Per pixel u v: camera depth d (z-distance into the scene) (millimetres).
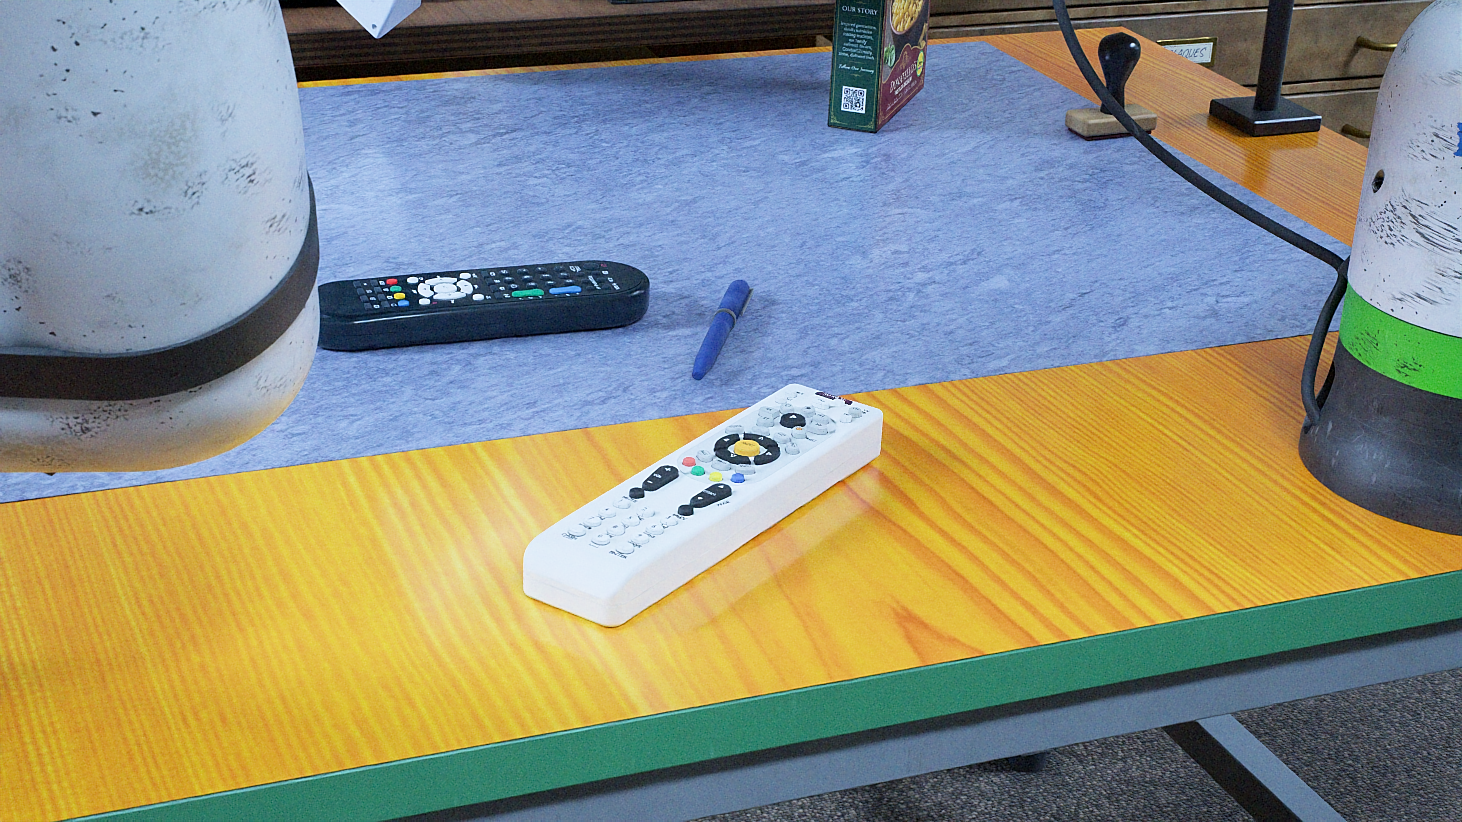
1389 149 1051
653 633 953
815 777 954
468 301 1225
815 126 1615
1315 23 2563
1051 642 961
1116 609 990
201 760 852
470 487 1071
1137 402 1195
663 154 1541
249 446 1099
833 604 983
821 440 1075
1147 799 2131
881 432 1113
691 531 985
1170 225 1453
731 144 1568
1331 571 1031
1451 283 1036
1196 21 2503
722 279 1331
